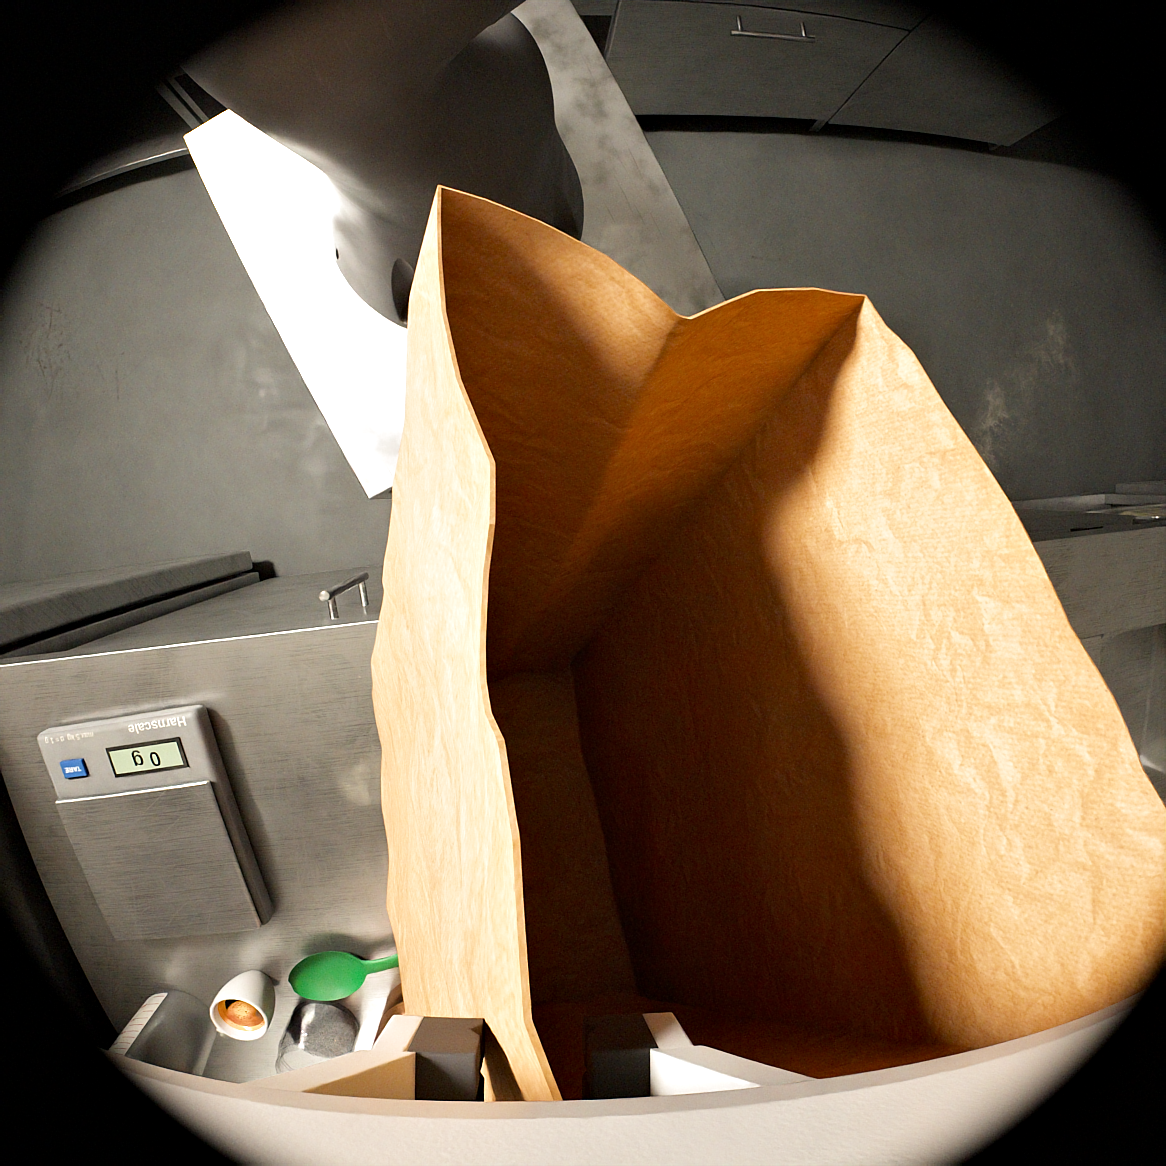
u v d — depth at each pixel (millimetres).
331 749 580
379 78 210
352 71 199
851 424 218
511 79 318
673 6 895
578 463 232
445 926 145
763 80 1132
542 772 435
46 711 536
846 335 216
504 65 313
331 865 601
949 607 183
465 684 114
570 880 405
